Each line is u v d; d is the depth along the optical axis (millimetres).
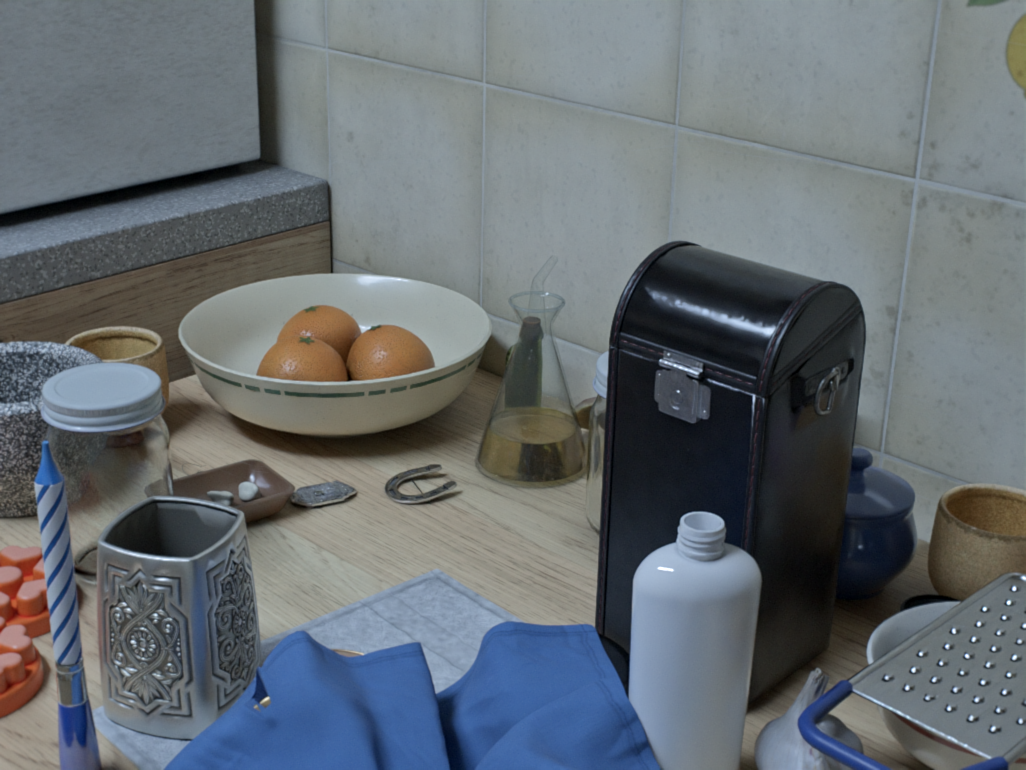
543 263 1259
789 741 780
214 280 1353
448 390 1171
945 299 1010
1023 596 883
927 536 1071
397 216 1370
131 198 1346
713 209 1123
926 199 1000
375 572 1008
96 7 1257
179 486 1079
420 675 806
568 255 1237
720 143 1103
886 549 961
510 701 789
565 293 1251
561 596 985
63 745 784
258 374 1189
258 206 1366
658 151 1144
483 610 963
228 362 1267
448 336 1296
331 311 1253
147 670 816
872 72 1002
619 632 914
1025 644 835
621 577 900
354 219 1413
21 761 814
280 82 1434
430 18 1273
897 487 980
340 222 1429
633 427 860
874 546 958
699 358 814
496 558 1029
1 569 949
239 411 1154
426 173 1328
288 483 1077
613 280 1211
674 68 1113
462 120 1279
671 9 1100
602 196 1195
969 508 988
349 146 1390
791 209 1075
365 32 1333
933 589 1004
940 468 1048
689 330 819
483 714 801
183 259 1322
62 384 958
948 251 999
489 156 1269
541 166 1231
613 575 904
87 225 1269
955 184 983
